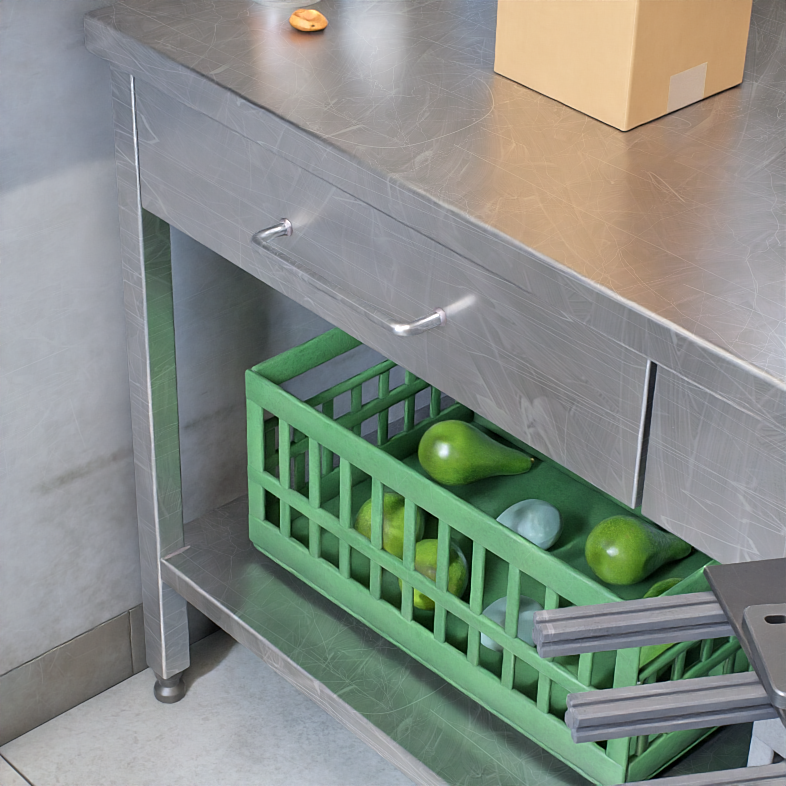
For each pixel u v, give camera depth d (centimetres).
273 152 172.9
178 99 181.1
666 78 169.7
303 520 224.4
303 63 179.5
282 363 211.6
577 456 159.0
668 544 215.9
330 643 209.4
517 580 188.4
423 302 167.0
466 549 220.6
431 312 166.7
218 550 222.2
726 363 140.3
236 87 174.9
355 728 201.6
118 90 191.3
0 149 191.1
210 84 176.3
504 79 177.5
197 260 215.2
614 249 152.2
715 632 114.1
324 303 178.1
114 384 214.8
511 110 172.2
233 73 177.4
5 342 201.8
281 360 211.3
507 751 196.6
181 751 226.9
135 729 229.7
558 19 170.0
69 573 222.6
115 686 235.7
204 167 184.9
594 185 160.9
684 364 143.5
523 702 194.8
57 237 200.6
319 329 233.6
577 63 170.2
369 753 227.2
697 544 152.0
